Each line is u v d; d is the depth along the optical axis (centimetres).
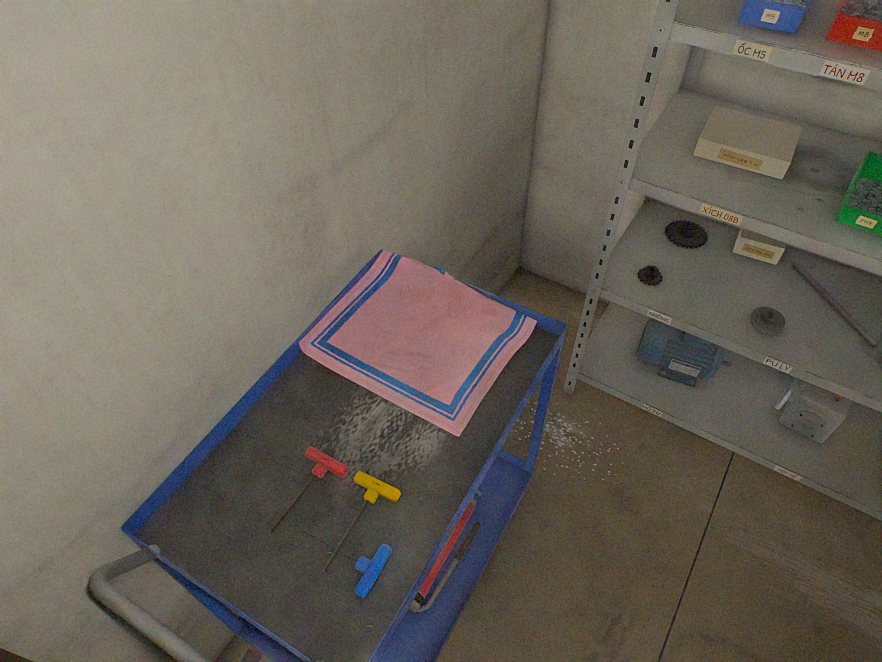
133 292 85.7
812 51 102.2
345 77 105.8
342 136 111.8
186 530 97.0
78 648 106.6
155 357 94.3
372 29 106.8
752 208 128.8
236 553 94.6
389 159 128.6
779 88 149.4
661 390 189.2
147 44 72.6
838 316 156.6
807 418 172.1
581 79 175.6
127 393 92.4
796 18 104.5
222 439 107.7
